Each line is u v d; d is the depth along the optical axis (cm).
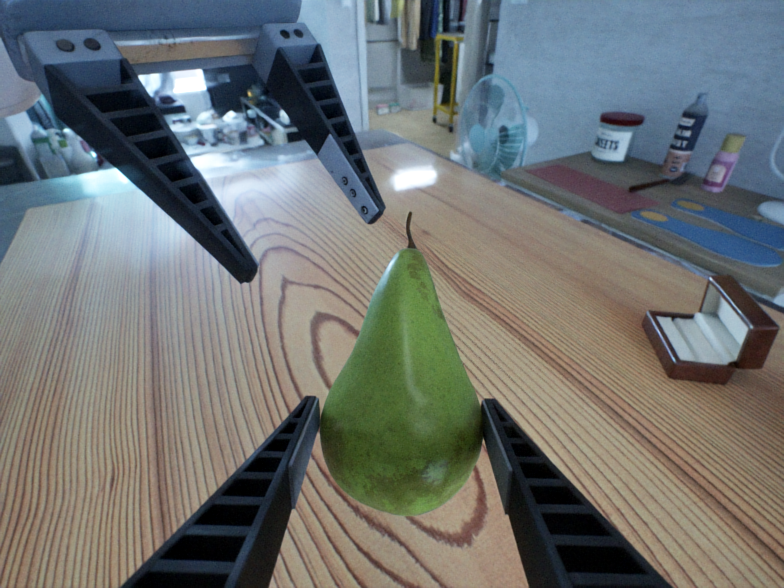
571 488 10.1
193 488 33.0
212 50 16.6
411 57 540.6
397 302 14.3
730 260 67.5
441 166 97.8
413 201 80.6
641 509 31.0
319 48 18.2
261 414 38.9
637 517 30.5
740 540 29.1
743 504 31.1
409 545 29.2
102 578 27.9
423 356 13.3
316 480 33.4
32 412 39.7
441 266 60.4
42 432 37.7
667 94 102.8
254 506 9.7
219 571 8.0
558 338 46.9
